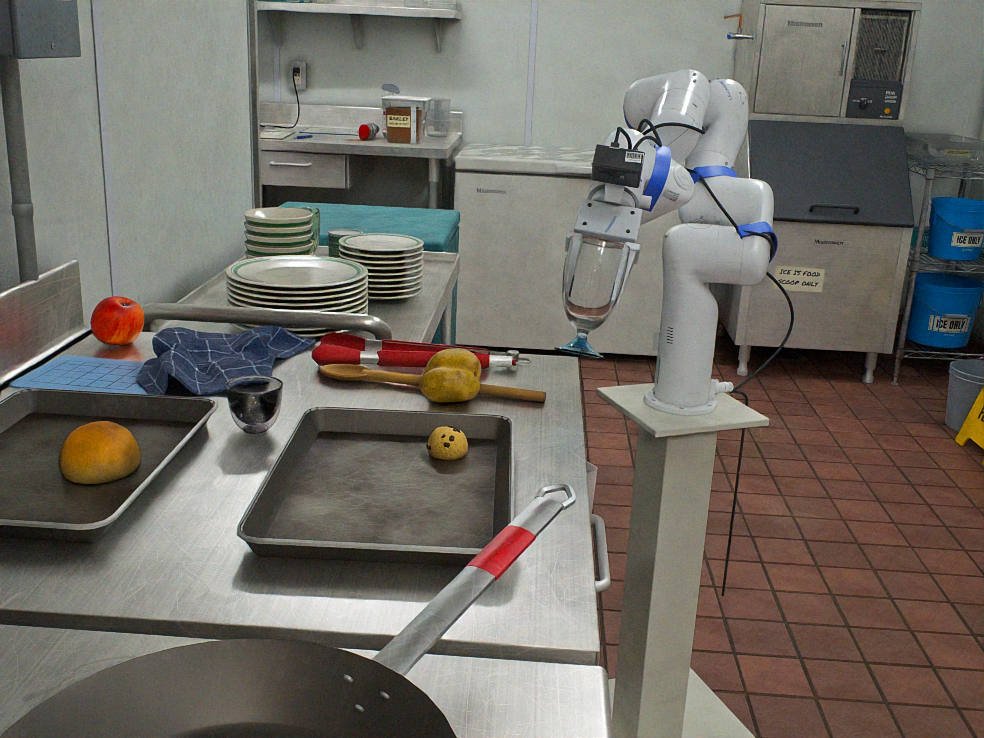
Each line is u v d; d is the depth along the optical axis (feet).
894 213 13.521
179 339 4.644
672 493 5.792
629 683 6.308
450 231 9.169
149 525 3.098
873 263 13.718
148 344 4.845
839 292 13.863
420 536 3.093
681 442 5.706
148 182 6.120
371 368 4.642
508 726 2.263
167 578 2.806
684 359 5.587
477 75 15.843
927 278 14.959
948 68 15.419
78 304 4.977
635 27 15.498
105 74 5.444
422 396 4.311
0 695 2.291
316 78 15.996
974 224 13.802
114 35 5.528
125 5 5.647
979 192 15.549
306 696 2.107
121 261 5.793
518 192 14.129
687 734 6.789
